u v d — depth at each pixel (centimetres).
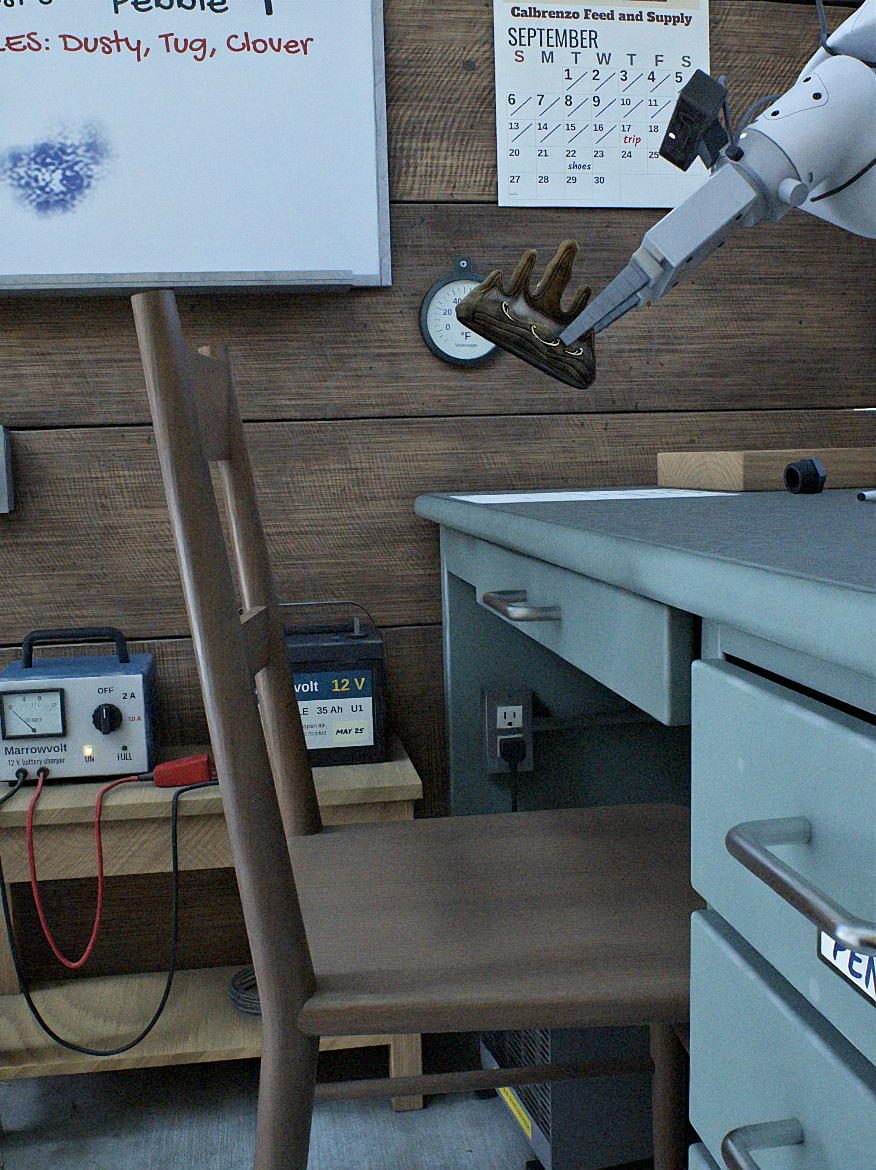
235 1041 137.6
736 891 55.4
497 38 150.7
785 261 160.9
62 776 136.8
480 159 153.0
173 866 130.0
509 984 74.3
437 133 151.8
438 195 152.7
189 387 68.5
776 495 118.0
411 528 157.0
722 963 57.5
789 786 49.2
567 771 156.9
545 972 75.9
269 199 148.2
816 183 92.6
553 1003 73.0
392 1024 72.8
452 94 151.5
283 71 146.7
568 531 79.8
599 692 156.3
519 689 149.7
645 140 155.2
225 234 147.9
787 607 45.7
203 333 150.1
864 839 43.0
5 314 146.1
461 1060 152.0
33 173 143.5
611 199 155.4
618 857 97.1
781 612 46.2
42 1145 134.3
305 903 88.8
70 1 141.8
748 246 159.8
